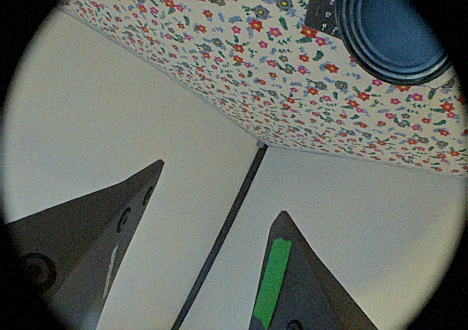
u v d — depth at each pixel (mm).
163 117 466
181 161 513
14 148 271
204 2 185
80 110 352
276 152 616
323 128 357
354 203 376
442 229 222
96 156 390
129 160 436
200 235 583
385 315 229
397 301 228
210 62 314
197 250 585
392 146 280
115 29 303
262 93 343
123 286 459
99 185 402
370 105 225
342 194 405
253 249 519
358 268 311
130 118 421
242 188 637
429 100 153
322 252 381
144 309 503
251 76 305
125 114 413
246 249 536
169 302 553
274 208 530
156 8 217
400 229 283
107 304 432
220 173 589
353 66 183
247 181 629
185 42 281
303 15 154
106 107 385
